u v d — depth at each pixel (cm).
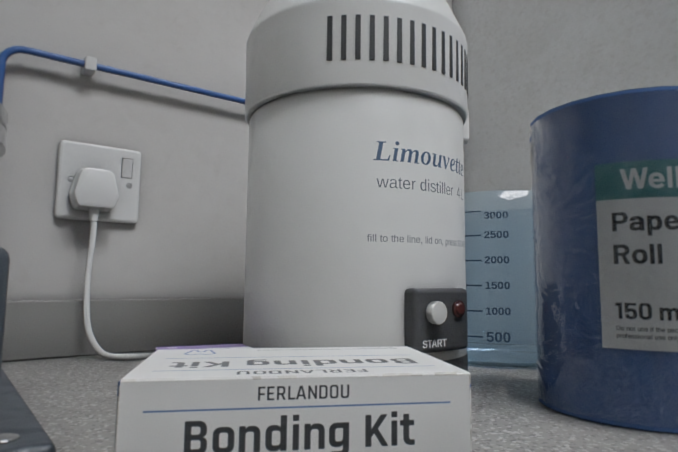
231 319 66.2
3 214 53.4
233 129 70.0
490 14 92.6
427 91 41.4
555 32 82.2
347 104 40.1
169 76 65.2
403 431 18.2
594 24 77.2
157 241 62.7
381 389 18.2
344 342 38.2
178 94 65.7
